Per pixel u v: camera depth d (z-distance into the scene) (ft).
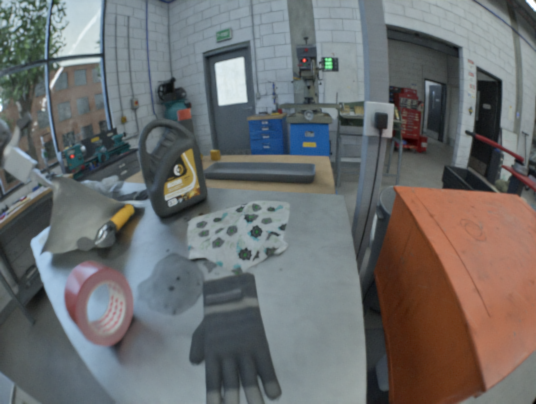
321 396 0.448
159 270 1.095
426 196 1.262
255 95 10.193
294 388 0.497
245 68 10.002
